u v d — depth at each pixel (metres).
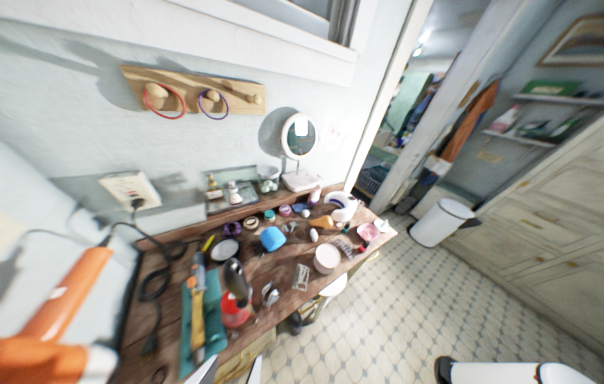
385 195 1.894
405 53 0.604
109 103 0.298
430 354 0.994
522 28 1.064
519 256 1.322
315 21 0.436
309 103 0.530
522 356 1.050
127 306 0.414
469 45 1.046
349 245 0.653
